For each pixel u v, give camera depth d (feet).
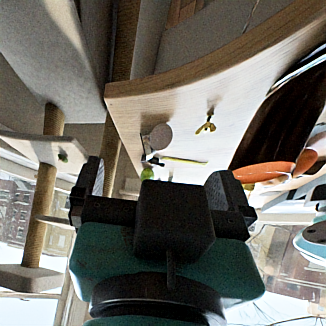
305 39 1.188
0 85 3.679
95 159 0.486
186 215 0.269
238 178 1.343
